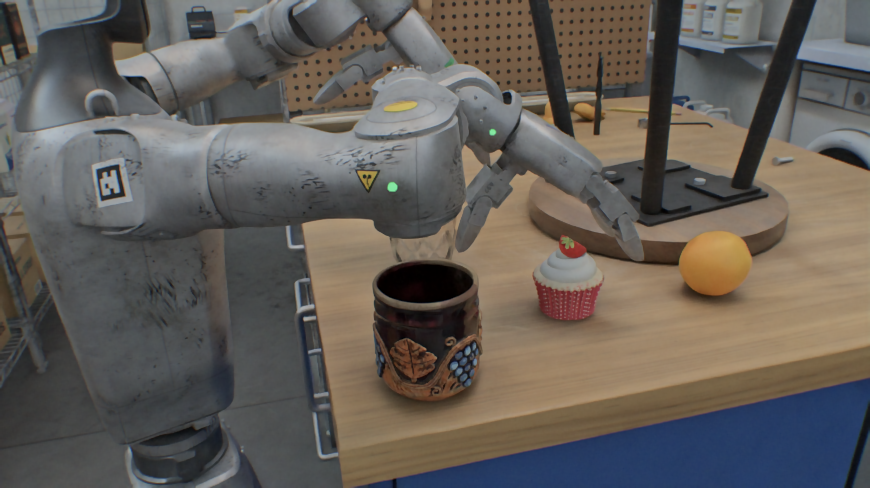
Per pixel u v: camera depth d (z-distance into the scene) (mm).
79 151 434
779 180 1003
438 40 633
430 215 389
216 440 671
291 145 384
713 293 655
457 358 506
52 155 452
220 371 583
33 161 456
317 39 623
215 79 704
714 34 3317
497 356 588
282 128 397
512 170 558
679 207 779
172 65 671
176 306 529
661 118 708
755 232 746
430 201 382
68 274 479
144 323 520
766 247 768
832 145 2202
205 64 691
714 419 601
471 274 528
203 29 3285
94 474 1748
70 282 482
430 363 500
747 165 817
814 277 707
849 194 938
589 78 1579
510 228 862
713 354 579
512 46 1501
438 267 556
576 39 1533
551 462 570
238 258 3012
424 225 397
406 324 490
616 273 732
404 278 556
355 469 494
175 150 401
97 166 420
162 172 402
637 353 585
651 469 605
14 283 2063
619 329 623
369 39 1417
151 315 520
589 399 528
